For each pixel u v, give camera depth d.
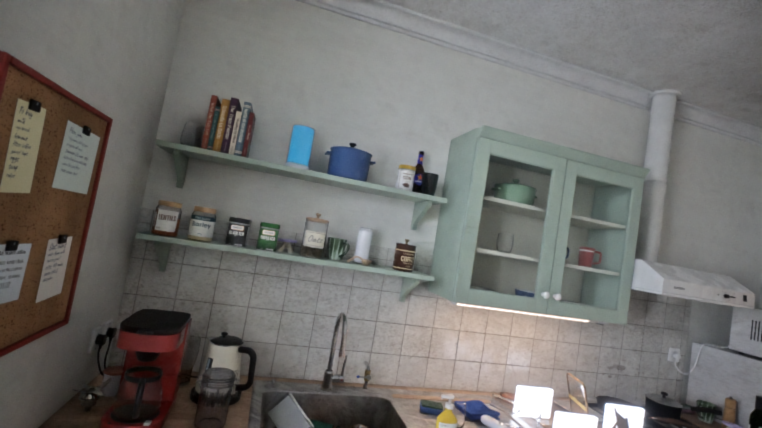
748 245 2.624
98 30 1.069
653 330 2.385
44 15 0.841
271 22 1.835
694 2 1.552
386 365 1.938
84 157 1.091
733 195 2.598
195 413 1.368
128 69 1.299
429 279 1.792
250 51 1.807
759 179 2.665
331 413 1.712
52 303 1.069
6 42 0.749
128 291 1.649
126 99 1.327
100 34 1.083
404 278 1.946
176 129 1.719
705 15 1.614
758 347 2.151
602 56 2.042
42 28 0.843
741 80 2.047
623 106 2.371
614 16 1.715
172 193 1.709
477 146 1.766
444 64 2.064
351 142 1.795
